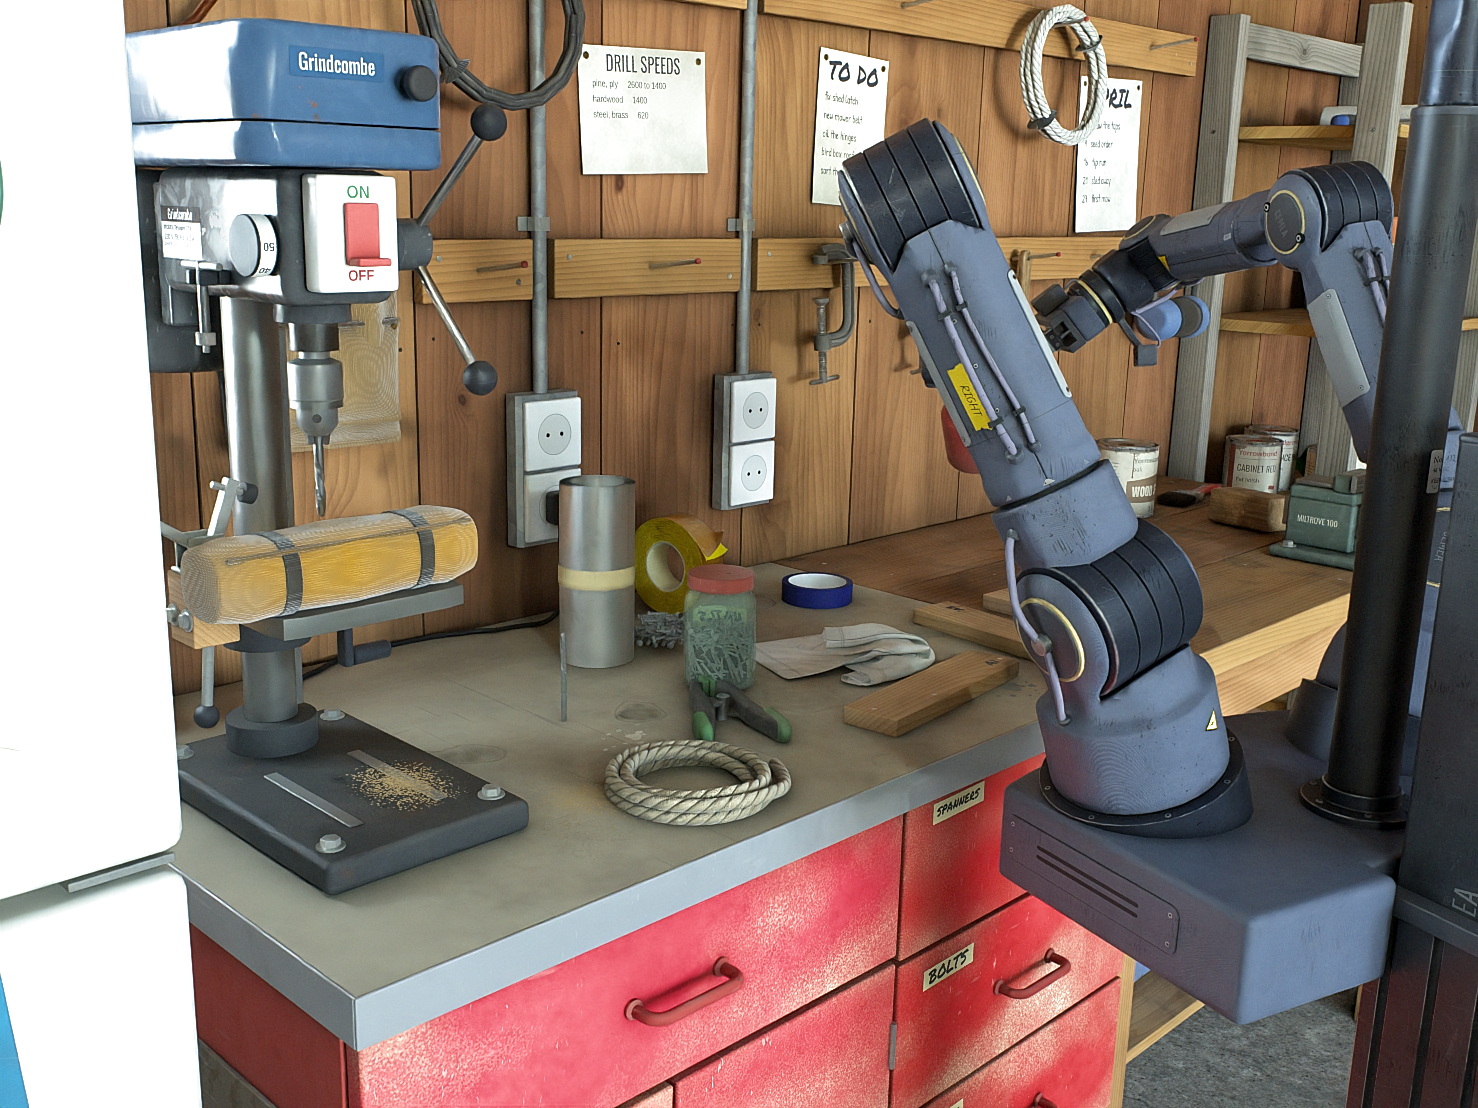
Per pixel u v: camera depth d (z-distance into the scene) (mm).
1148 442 2539
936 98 2237
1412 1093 1055
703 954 1244
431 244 1187
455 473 1737
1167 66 2646
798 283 2064
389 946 1034
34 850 718
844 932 1383
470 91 1554
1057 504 1058
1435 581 1248
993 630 1767
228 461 1531
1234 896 1009
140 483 722
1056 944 1682
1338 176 1343
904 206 1046
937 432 2394
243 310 1219
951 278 1052
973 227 1058
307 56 1042
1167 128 2726
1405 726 1134
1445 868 1028
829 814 1291
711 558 1820
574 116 1764
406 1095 1042
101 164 681
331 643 1659
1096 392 2718
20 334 669
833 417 2204
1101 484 1065
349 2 1533
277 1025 1088
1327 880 1037
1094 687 1076
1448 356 1059
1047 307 1684
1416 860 1048
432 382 1691
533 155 1716
